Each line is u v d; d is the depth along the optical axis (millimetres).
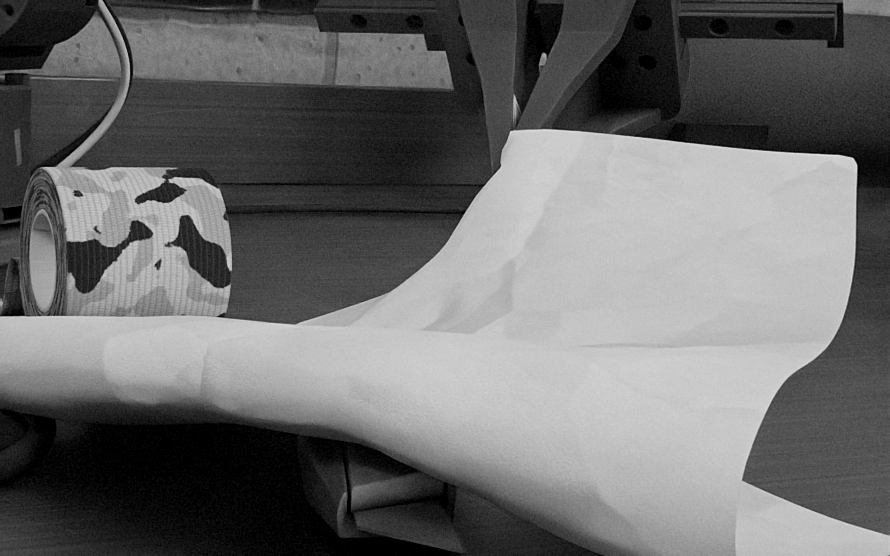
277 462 386
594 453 292
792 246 410
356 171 990
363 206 855
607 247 419
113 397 348
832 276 392
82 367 352
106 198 471
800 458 416
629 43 501
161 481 366
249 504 353
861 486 393
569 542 339
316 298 604
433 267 444
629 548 292
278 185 968
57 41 677
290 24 974
